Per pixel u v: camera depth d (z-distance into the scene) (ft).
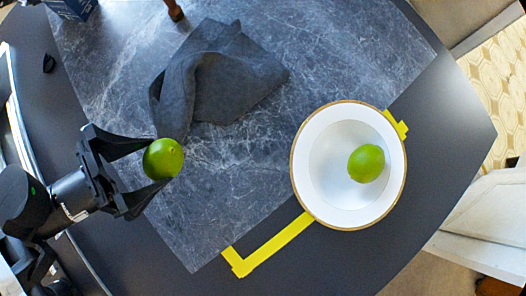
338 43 1.575
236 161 1.491
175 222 1.451
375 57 1.569
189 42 1.550
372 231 1.456
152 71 1.547
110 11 1.604
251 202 1.468
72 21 1.602
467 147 1.517
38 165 1.478
